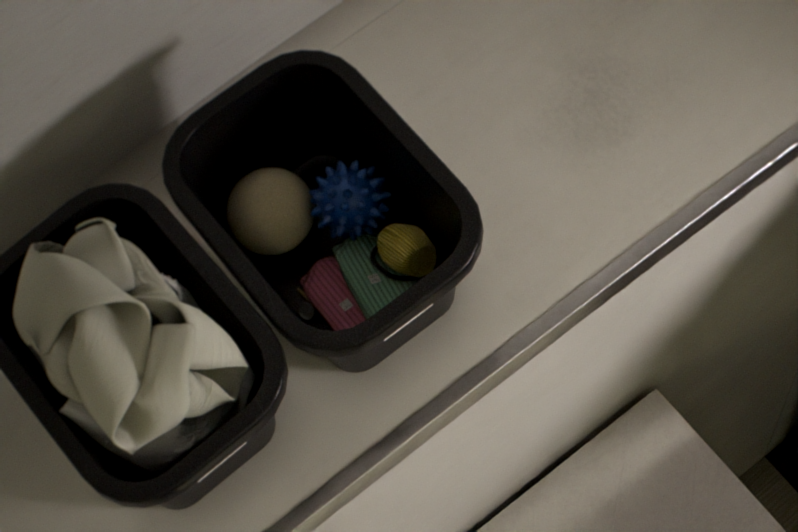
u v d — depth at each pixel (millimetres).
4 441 1207
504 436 1404
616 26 1306
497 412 1333
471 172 1268
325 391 1218
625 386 1554
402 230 1184
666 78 1293
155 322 1099
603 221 1257
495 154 1273
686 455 1593
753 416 2142
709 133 1279
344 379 1220
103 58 1144
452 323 1233
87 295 1023
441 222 1170
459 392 1216
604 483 1584
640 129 1279
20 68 1081
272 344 1092
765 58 1299
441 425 1231
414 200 1187
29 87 1107
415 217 1208
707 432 2013
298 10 1279
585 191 1264
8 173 1174
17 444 1206
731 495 1582
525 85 1290
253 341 1101
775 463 2469
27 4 1028
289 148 1237
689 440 1597
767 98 1288
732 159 1272
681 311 1476
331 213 1182
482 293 1240
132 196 1124
